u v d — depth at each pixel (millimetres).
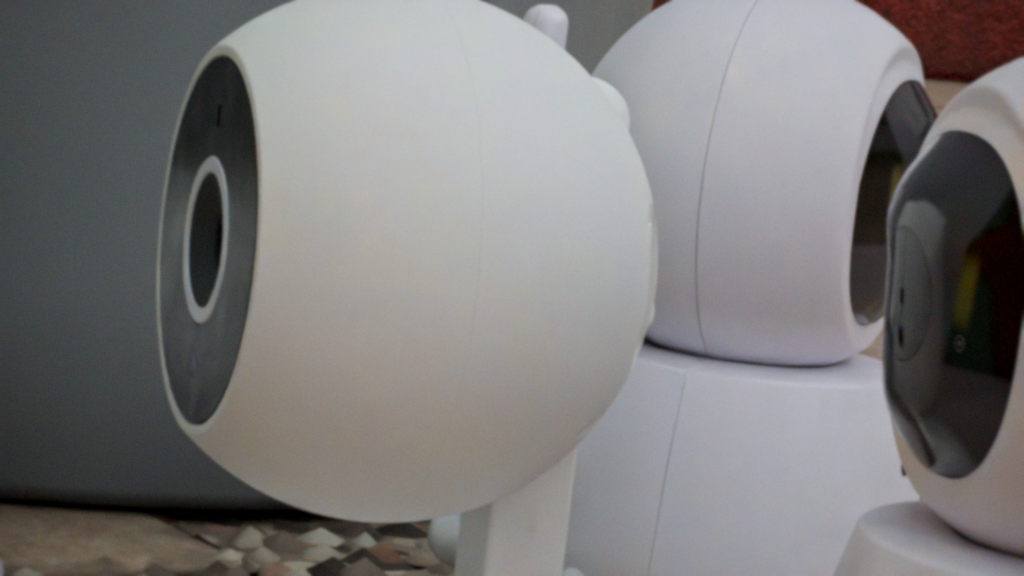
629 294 422
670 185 504
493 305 404
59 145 594
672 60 510
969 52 3470
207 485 620
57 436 607
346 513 429
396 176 402
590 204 414
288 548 608
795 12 512
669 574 507
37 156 594
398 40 414
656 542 508
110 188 598
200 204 437
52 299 601
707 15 514
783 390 509
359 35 414
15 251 597
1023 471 362
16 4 587
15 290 599
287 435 412
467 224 402
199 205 437
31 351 602
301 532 628
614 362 424
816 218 500
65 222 598
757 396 508
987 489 367
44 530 592
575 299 412
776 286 504
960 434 369
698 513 506
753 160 499
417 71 410
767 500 506
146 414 611
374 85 408
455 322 403
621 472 512
